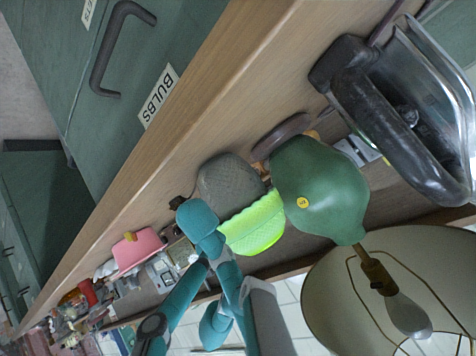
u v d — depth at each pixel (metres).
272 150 0.340
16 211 0.809
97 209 0.274
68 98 0.321
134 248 0.394
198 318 1.426
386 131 0.148
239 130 0.221
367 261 0.324
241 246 0.217
